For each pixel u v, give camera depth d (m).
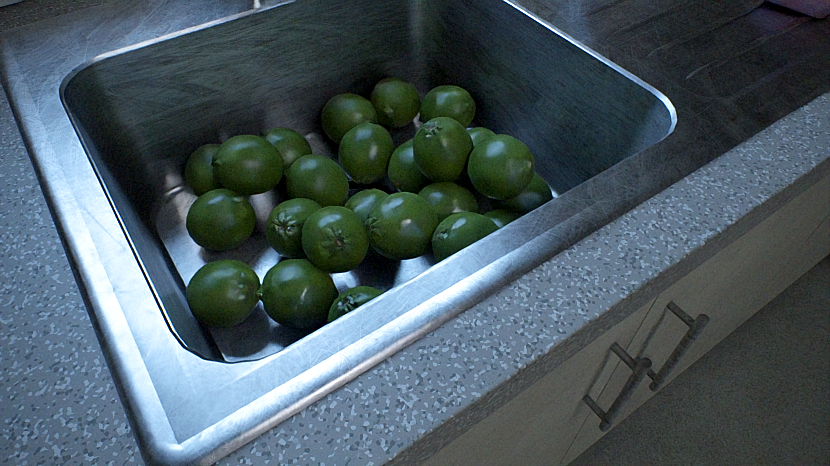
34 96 0.486
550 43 0.579
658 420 1.245
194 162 0.603
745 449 1.205
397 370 0.324
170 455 0.288
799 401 1.277
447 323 0.345
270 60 0.629
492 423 0.527
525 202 0.577
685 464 1.184
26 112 0.469
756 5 0.608
